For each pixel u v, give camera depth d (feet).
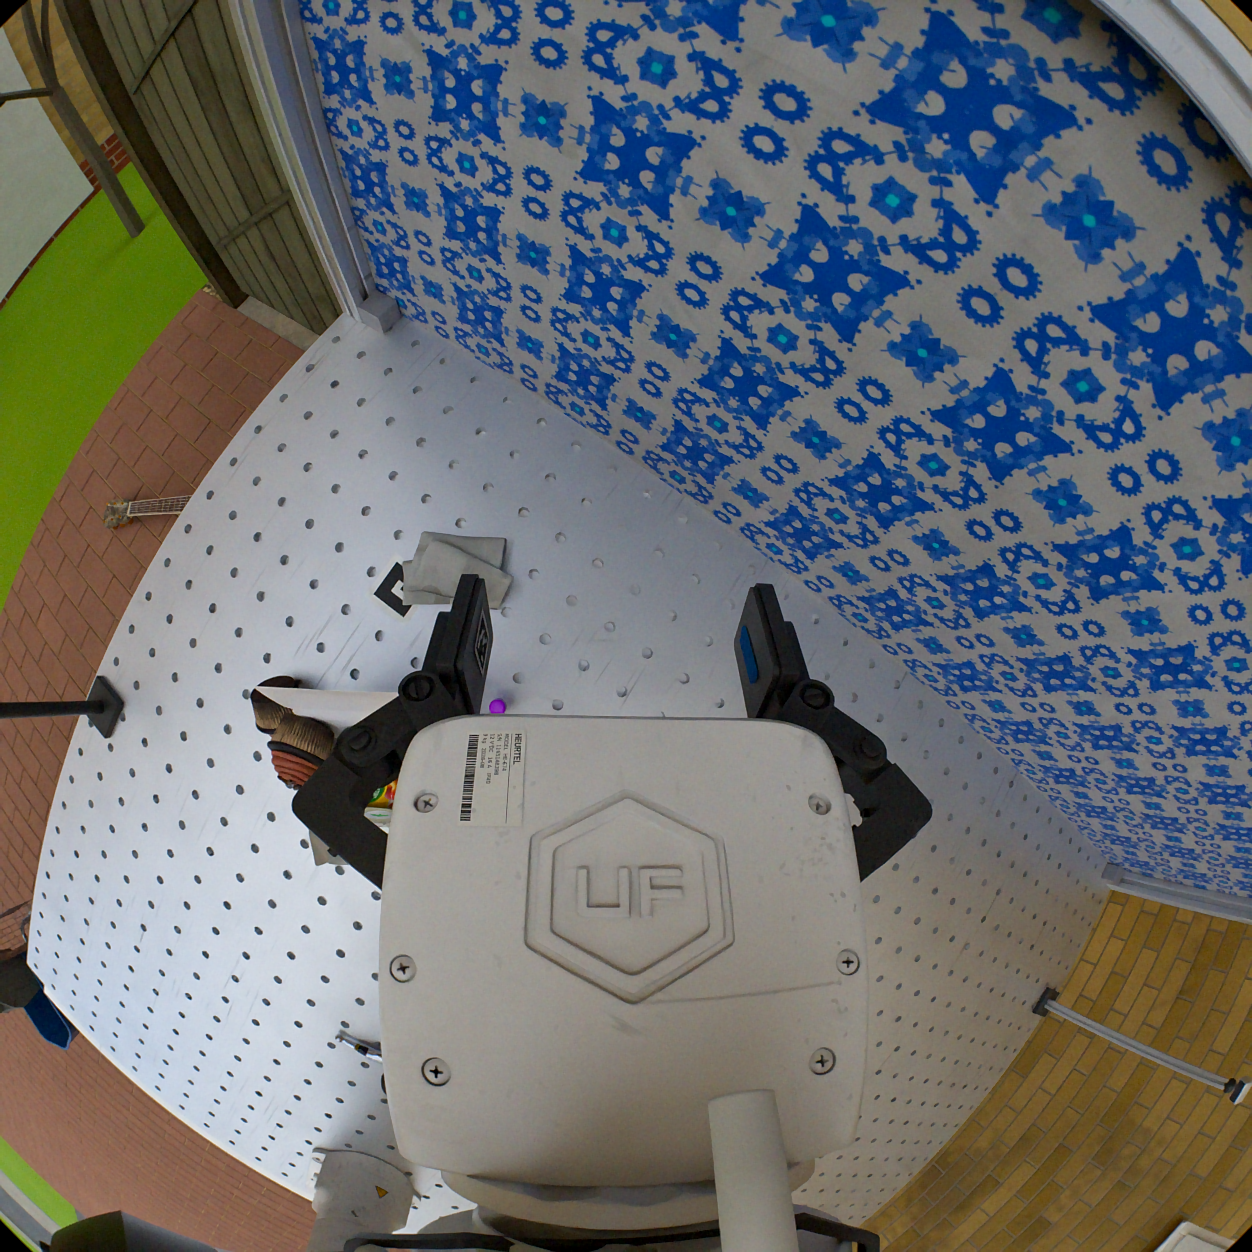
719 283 0.998
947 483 1.105
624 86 0.620
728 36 0.451
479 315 1.634
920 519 1.286
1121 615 0.981
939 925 2.091
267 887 1.607
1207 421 0.470
